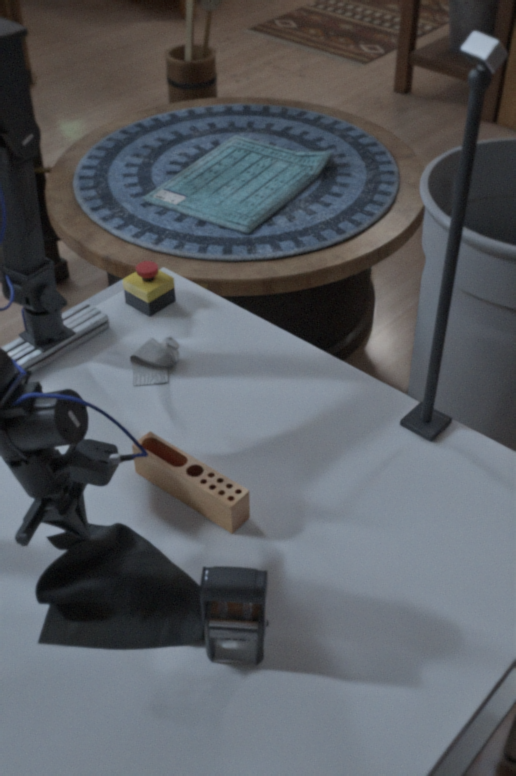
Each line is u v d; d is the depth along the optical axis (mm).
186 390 1479
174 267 2215
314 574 1194
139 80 4284
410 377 2374
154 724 1033
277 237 2300
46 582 1134
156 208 2414
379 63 4438
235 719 1037
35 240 1393
